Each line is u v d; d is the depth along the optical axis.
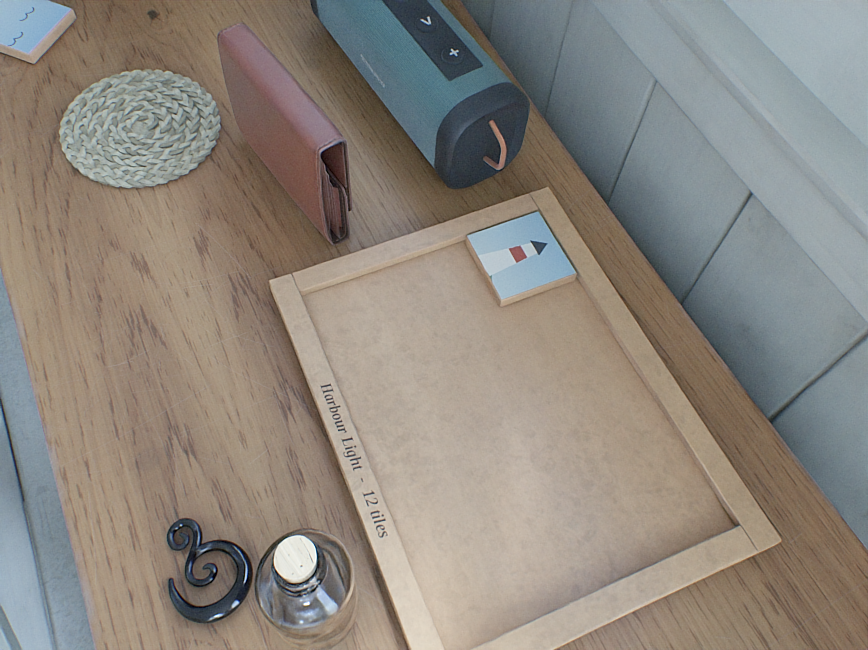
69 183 0.496
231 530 0.392
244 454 0.411
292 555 0.288
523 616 0.372
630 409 0.427
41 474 1.157
